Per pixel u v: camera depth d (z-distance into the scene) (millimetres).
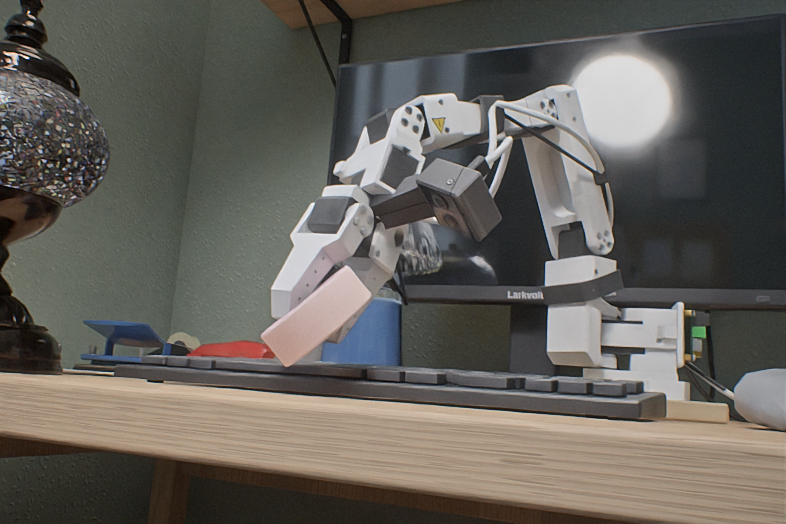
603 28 1092
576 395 385
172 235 1329
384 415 274
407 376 438
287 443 288
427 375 432
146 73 1270
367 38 1266
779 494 217
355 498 1019
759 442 223
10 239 503
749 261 736
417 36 1225
